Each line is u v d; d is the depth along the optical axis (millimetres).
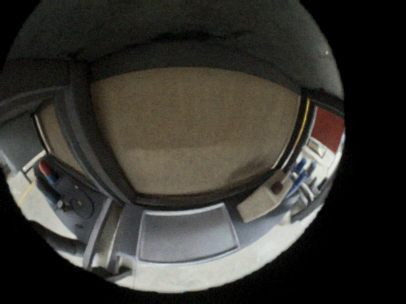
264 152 297
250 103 217
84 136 161
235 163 308
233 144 270
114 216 284
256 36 65
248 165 323
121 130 259
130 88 215
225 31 90
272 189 100
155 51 156
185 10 59
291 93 173
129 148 282
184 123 245
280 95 191
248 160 307
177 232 168
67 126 172
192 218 232
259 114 227
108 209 241
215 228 152
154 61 164
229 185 386
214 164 304
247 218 117
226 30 87
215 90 211
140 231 154
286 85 143
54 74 63
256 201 131
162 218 242
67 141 177
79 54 97
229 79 198
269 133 255
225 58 153
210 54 153
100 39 88
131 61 163
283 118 225
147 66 167
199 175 328
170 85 212
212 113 233
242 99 215
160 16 72
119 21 64
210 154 284
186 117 239
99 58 154
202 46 148
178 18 77
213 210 250
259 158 311
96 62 157
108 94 220
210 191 397
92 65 159
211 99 220
